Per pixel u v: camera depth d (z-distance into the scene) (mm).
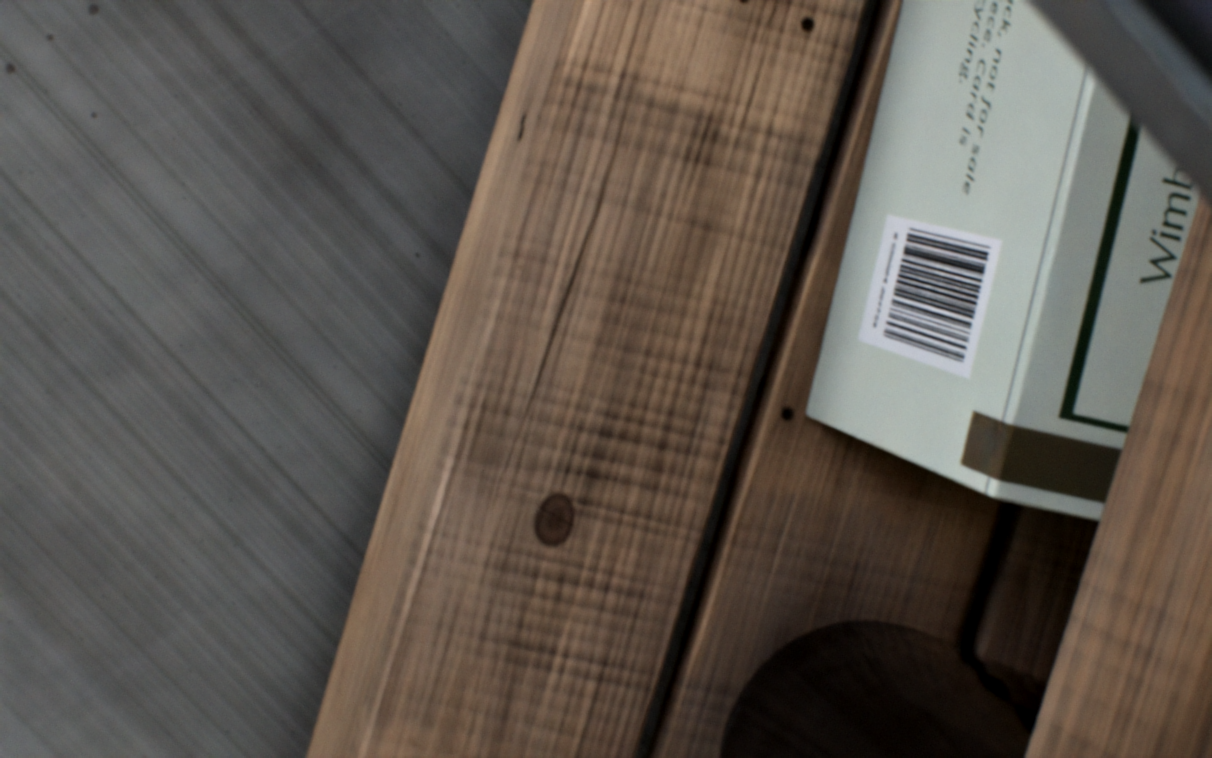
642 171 1044
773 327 1295
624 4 1034
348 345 1248
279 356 1241
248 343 1237
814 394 1064
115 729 1244
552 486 1050
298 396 1246
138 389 1228
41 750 1237
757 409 1078
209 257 1229
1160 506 543
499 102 1252
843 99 1290
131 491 1233
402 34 1237
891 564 1087
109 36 1206
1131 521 552
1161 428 551
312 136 1233
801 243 1294
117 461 1230
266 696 1259
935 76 1013
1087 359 900
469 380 1041
